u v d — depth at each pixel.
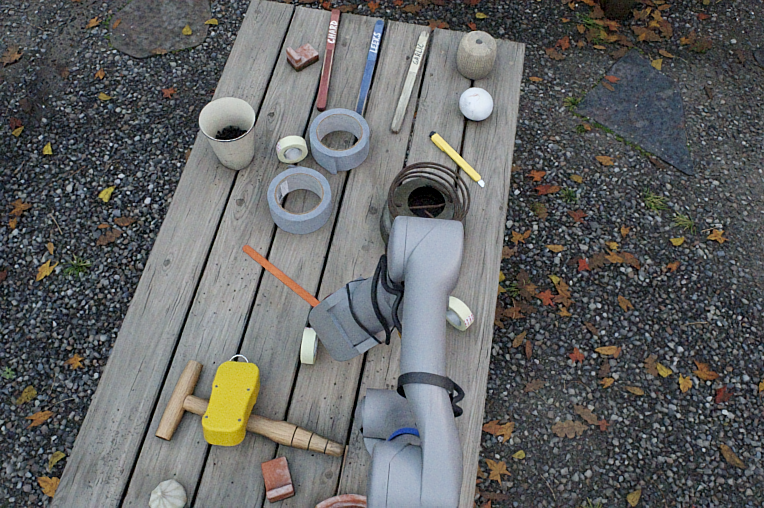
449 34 1.400
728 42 2.551
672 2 2.657
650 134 2.328
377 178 1.223
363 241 1.160
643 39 2.545
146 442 0.990
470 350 1.070
